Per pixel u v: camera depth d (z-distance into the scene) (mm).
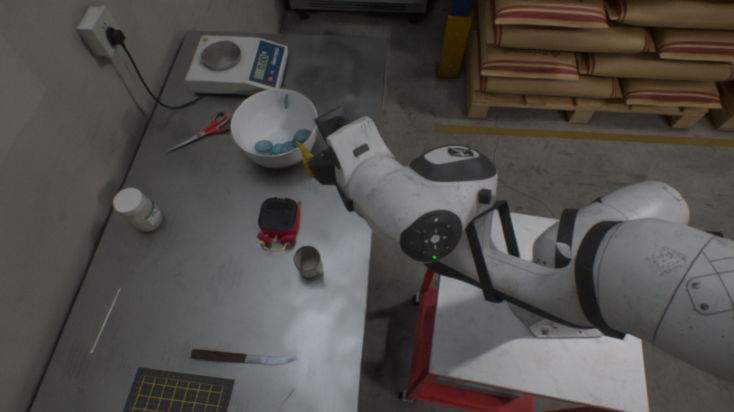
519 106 2220
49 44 918
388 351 1741
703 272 323
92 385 908
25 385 908
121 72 1166
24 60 858
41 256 932
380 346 1751
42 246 933
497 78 2117
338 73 1344
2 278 838
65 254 1002
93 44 1027
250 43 1325
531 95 2210
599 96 2119
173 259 1047
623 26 1835
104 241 1075
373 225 491
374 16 2760
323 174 625
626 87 2109
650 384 1657
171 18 1406
